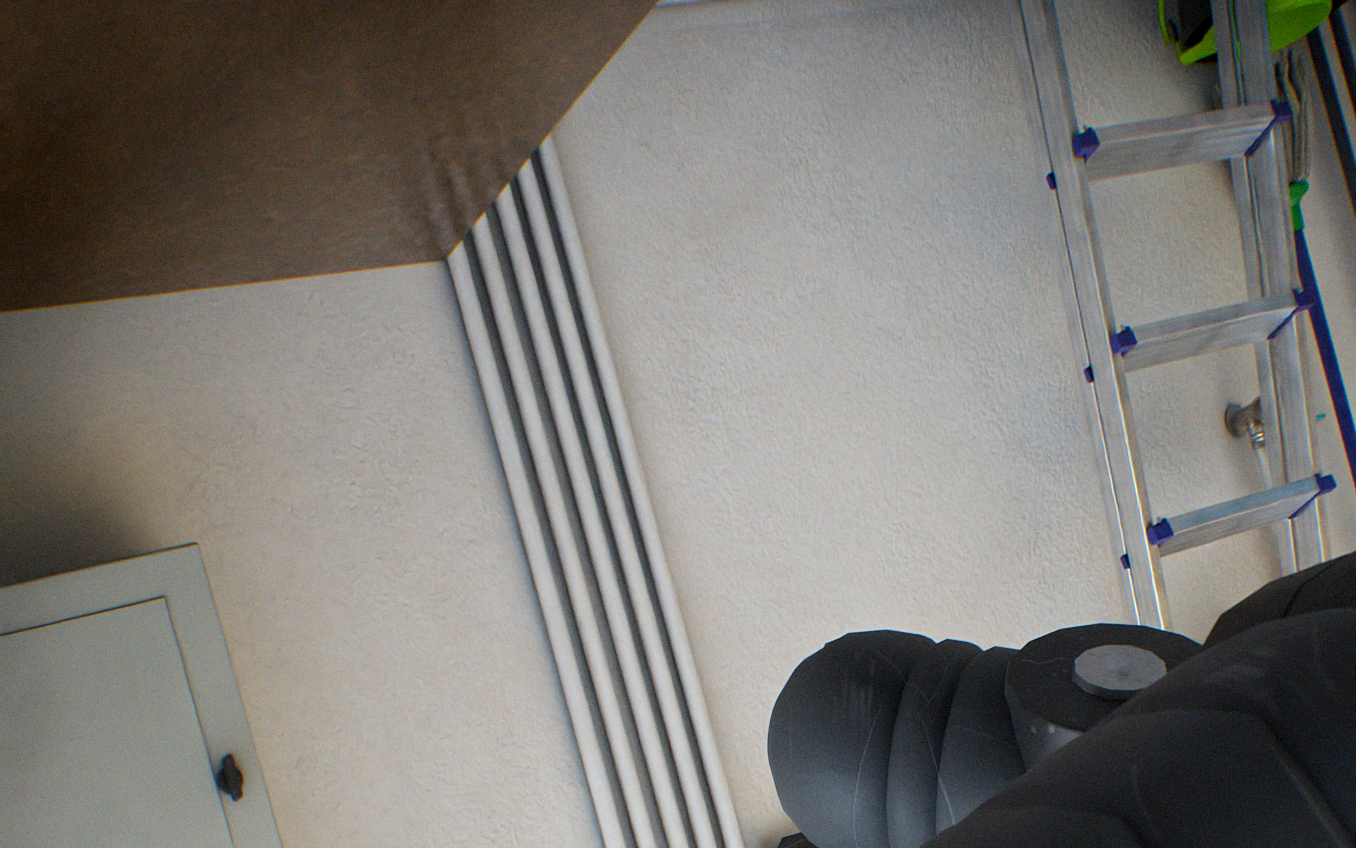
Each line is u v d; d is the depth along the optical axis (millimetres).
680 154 2467
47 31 1315
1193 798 61
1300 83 2840
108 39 1353
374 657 2189
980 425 2641
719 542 2422
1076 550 2693
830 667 118
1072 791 64
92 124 1463
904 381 2590
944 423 2612
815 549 2489
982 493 2628
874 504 2541
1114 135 2433
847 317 2559
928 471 2590
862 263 2581
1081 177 2429
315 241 1838
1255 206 2662
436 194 1829
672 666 2369
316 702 2151
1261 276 2672
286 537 2158
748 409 2467
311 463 2183
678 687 2369
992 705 114
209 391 2138
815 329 2532
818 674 118
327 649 2164
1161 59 2890
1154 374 2804
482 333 2275
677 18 2491
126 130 1492
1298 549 2726
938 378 2617
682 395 2424
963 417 2629
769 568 2452
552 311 2340
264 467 2156
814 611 2476
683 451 2414
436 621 2230
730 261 2483
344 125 1616
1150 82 2873
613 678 2328
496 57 1592
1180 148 2533
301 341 2195
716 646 2401
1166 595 2528
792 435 2494
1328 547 2680
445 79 1599
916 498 2575
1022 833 62
